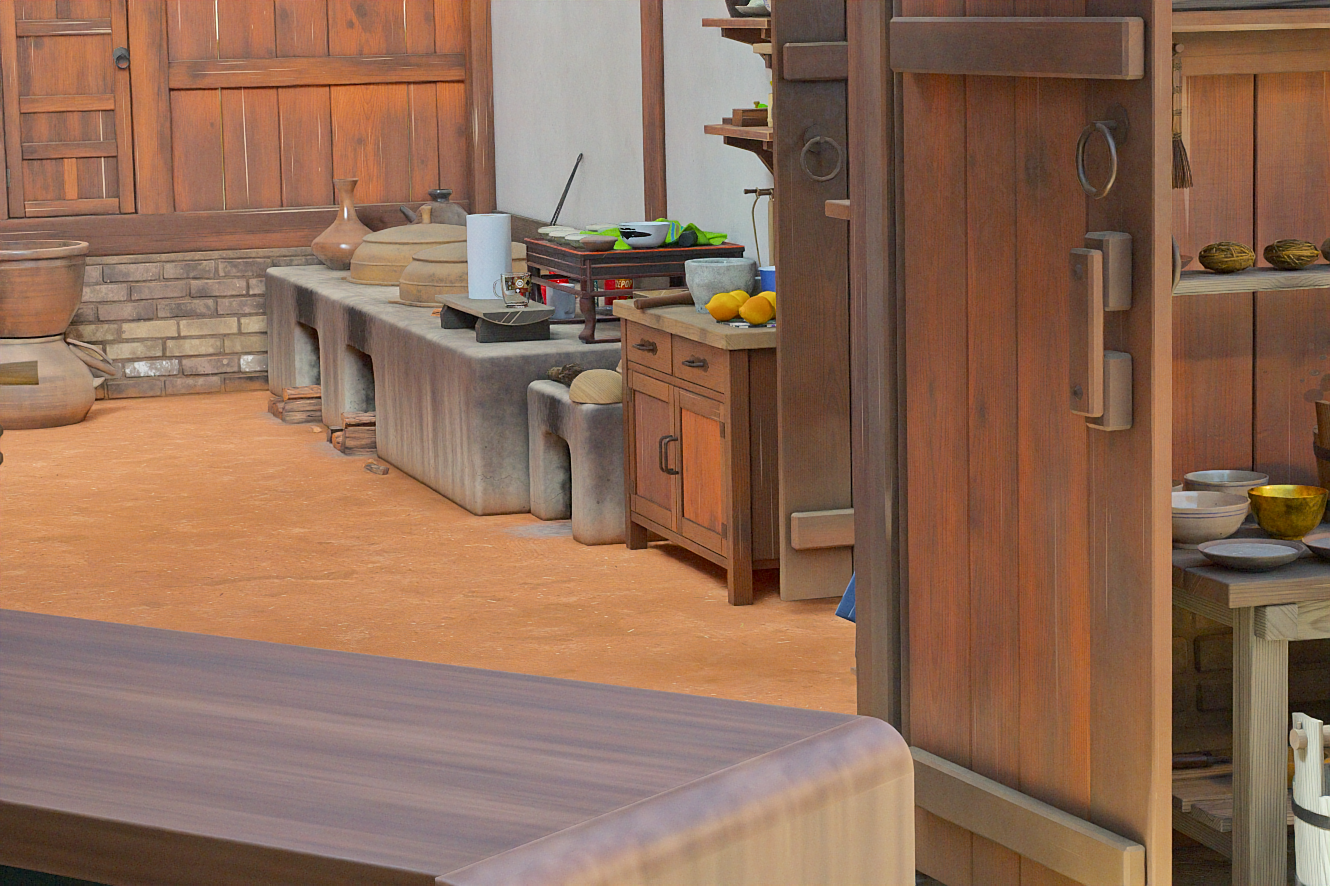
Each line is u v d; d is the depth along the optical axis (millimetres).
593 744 1015
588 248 8796
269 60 11450
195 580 7837
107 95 11307
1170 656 4352
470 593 7591
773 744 1010
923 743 4979
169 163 11385
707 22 8596
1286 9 4988
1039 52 4430
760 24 8192
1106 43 4269
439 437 9046
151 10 11300
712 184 9282
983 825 4744
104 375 11376
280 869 902
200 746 1024
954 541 4838
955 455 4815
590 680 6608
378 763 996
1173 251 4331
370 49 11581
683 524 7698
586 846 905
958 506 4818
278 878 902
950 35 4657
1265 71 5108
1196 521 4759
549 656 6855
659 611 7322
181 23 11371
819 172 7145
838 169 7116
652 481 7939
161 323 11414
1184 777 4970
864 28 4992
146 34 11306
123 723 1059
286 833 916
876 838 1022
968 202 4720
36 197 11292
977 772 4826
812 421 7213
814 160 7137
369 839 907
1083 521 4484
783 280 7148
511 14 11291
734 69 9033
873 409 5057
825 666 6694
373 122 11618
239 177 11504
